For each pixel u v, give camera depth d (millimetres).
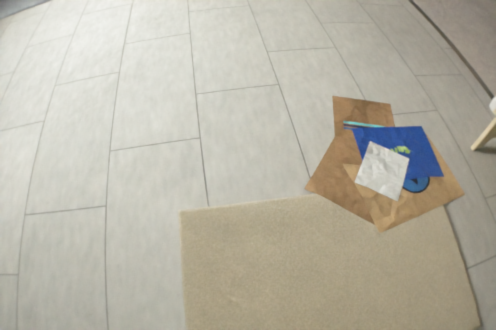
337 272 814
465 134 1096
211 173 996
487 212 903
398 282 789
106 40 1414
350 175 986
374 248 849
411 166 1005
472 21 1653
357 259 833
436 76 1286
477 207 915
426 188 948
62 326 711
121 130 1092
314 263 831
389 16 1563
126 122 1113
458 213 906
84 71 1286
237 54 1322
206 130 1090
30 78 1283
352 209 914
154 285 798
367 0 1655
